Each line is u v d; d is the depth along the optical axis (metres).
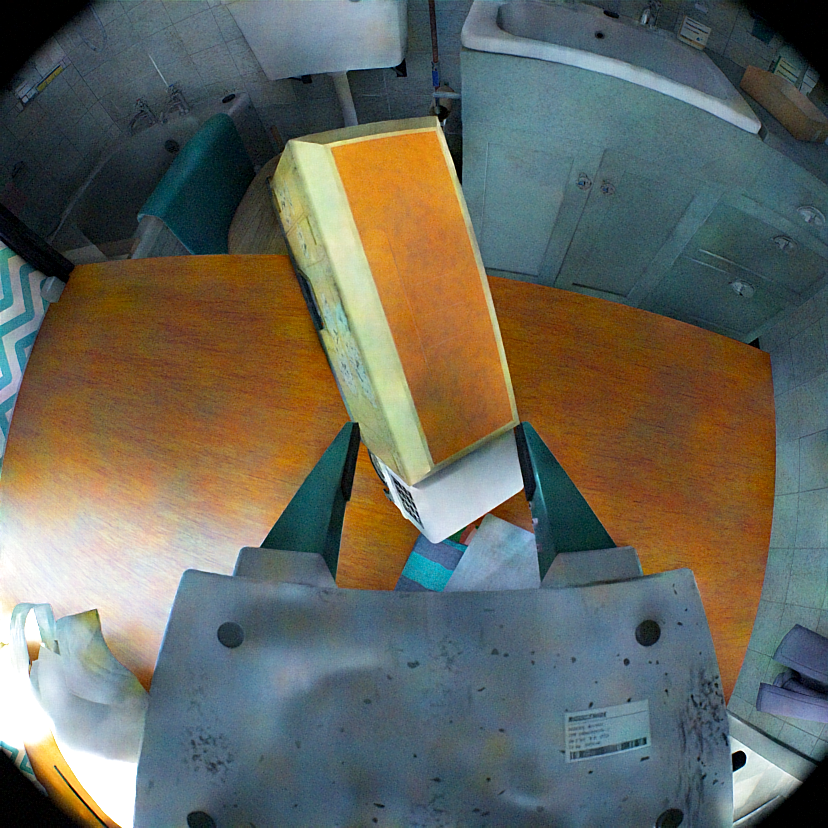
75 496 0.291
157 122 0.906
